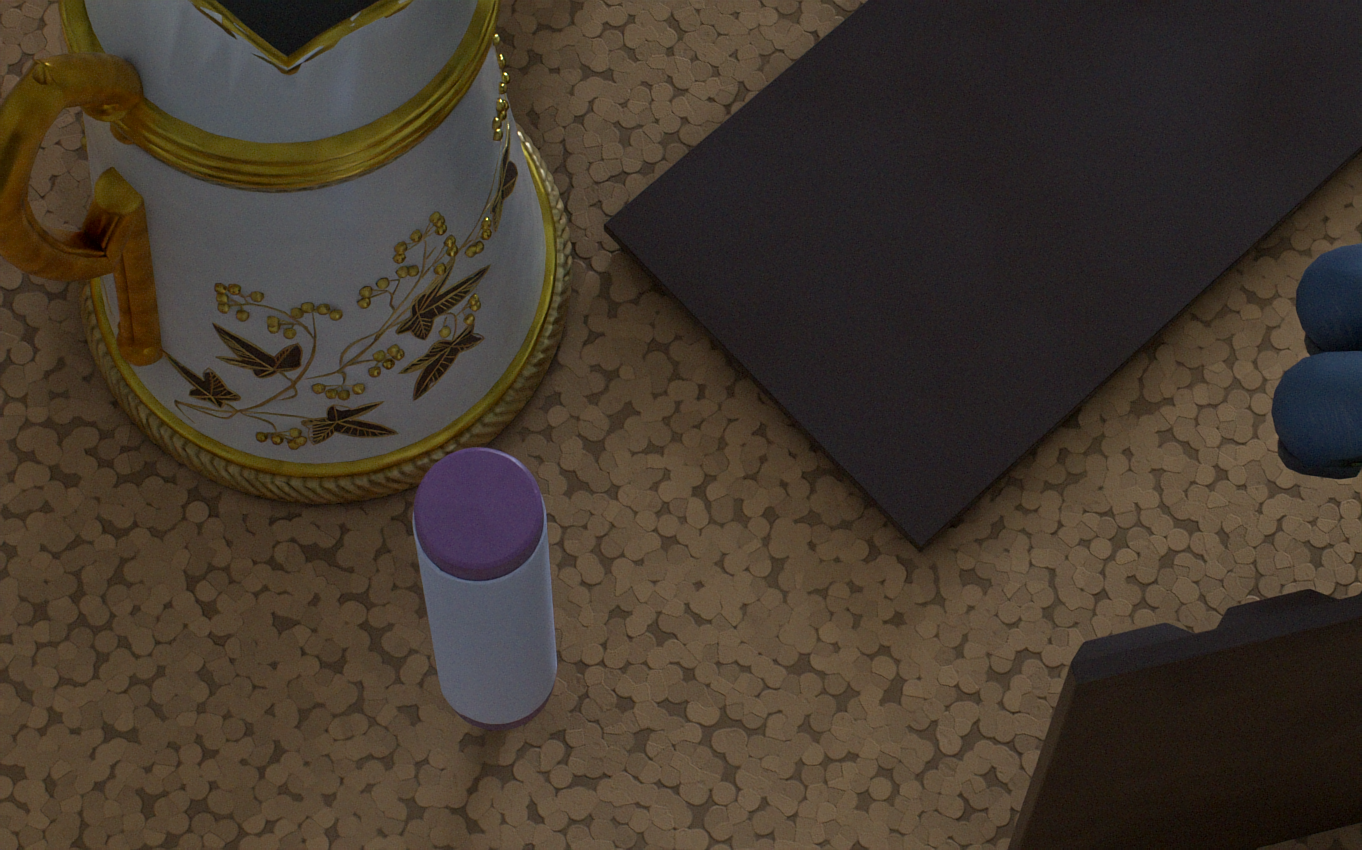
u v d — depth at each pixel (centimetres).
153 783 59.2
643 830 59.6
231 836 59.0
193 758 59.4
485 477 51.3
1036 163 63.2
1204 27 64.3
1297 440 49.9
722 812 59.8
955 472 61.4
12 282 61.7
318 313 55.5
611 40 63.9
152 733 59.4
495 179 56.6
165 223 54.0
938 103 63.4
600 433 61.7
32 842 58.7
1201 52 64.2
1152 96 63.8
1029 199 63.0
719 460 61.7
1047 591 61.4
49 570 60.2
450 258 56.4
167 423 60.1
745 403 62.1
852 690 60.6
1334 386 49.7
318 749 59.6
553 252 61.6
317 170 51.6
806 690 60.6
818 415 61.5
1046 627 61.2
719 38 64.1
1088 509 62.0
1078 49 64.0
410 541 60.8
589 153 63.2
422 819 59.4
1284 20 64.5
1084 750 51.7
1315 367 49.9
